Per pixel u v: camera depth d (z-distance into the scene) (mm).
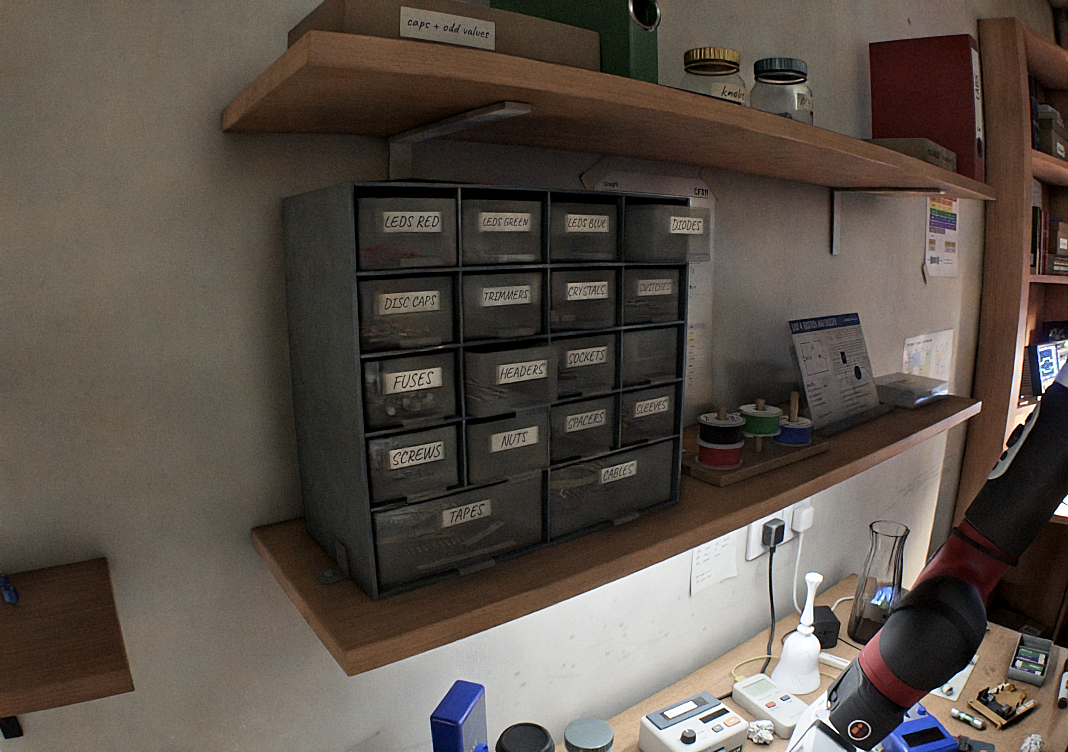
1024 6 1718
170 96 470
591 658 873
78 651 361
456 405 482
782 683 928
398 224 419
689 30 790
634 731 860
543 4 535
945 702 845
